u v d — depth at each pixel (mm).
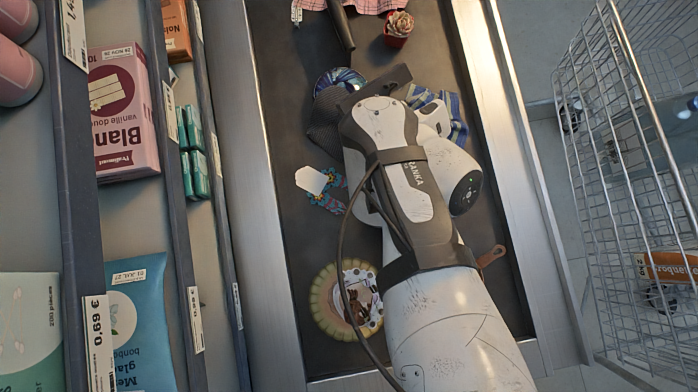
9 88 286
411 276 366
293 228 814
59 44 311
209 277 660
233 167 804
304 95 861
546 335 778
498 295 792
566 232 1671
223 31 853
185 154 651
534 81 1782
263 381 737
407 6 896
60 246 290
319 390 734
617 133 1049
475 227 814
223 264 656
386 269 385
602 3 1844
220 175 704
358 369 764
